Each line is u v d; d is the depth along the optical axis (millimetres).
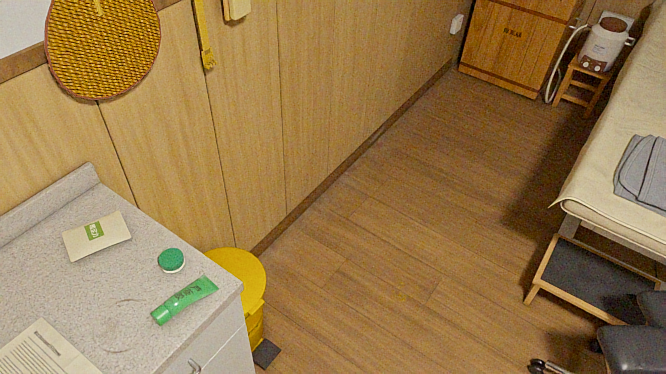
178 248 1001
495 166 2450
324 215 2184
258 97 1517
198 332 892
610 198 1462
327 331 1795
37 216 1023
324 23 1638
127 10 956
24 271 950
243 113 1489
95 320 884
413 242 2096
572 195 1464
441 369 1710
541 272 1801
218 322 975
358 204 2238
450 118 2710
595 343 1751
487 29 2762
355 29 1835
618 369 1256
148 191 1296
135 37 1000
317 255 2031
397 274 1979
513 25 2661
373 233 2123
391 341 1776
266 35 1411
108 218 1022
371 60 2078
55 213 1054
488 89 2920
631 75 1930
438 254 2056
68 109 990
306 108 1797
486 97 2862
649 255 1464
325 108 1923
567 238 1918
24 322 876
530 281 1979
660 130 1695
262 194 1815
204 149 1412
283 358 1717
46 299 910
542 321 1855
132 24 980
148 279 948
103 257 979
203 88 1292
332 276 1961
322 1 1570
